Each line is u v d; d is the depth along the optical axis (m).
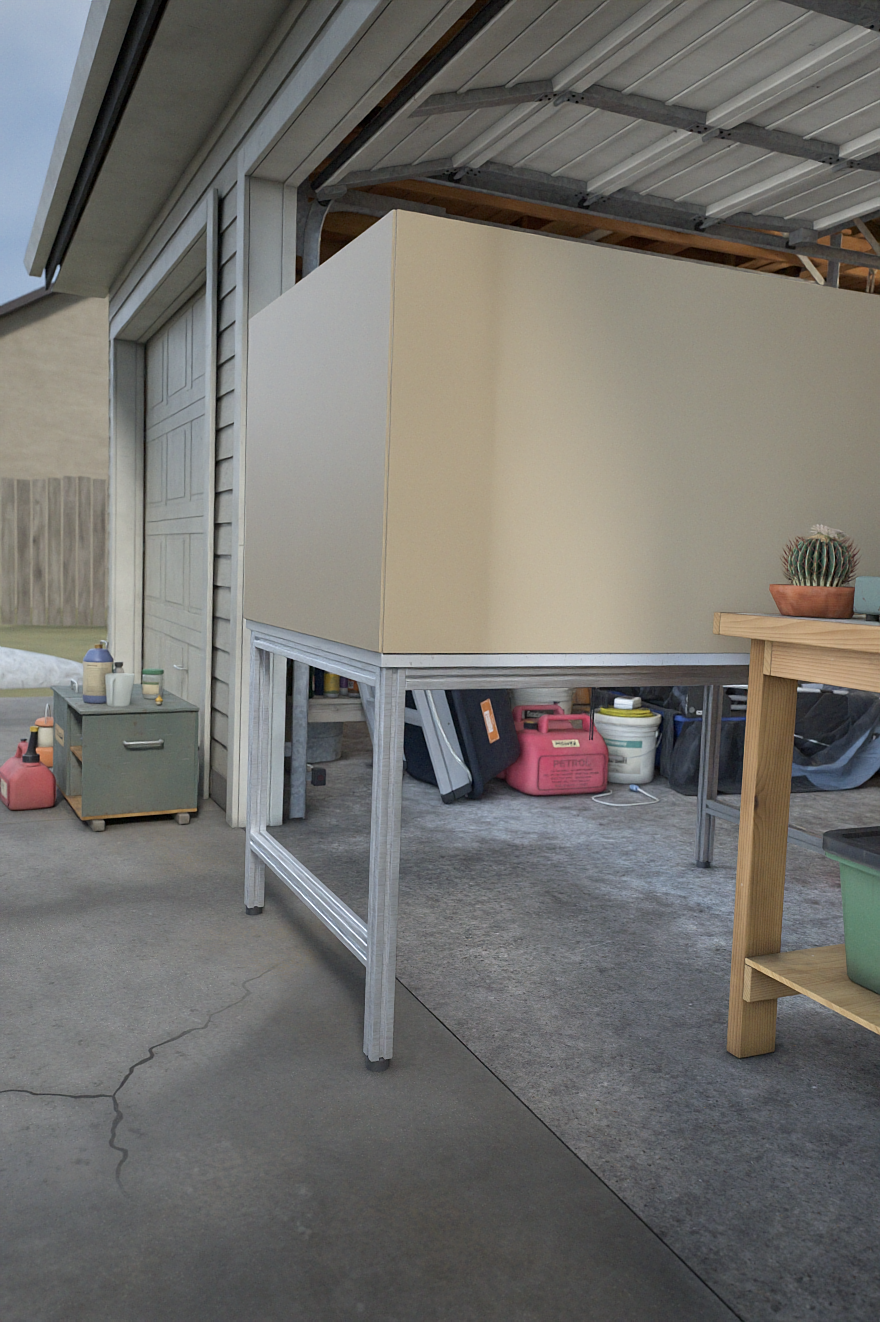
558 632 1.978
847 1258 1.471
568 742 4.312
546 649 1.971
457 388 1.846
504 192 3.855
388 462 1.812
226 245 3.791
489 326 1.860
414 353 1.807
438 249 1.807
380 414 1.829
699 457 2.070
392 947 1.919
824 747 4.770
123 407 6.166
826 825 3.976
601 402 1.967
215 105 3.792
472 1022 2.151
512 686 1.968
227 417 3.790
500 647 1.931
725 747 4.600
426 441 1.832
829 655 1.824
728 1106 1.861
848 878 1.900
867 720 4.732
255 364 2.583
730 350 2.074
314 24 2.866
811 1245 1.495
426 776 4.448
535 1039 2.086
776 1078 1.972
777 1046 2.104
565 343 1.924
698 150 3.561
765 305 2.098
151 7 3.150
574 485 1.961
